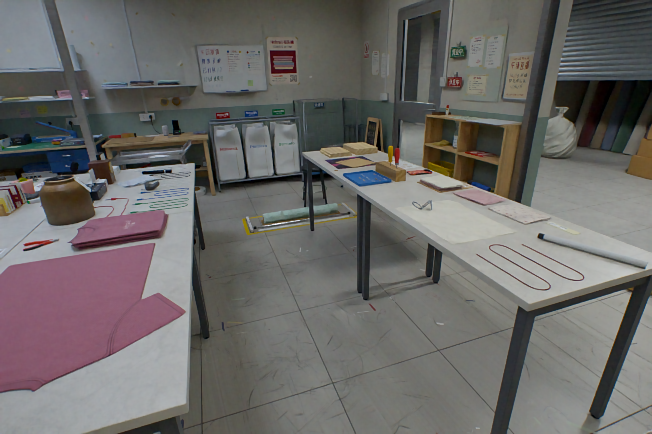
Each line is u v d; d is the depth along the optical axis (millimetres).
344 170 2426
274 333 2002
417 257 2784
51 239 1462
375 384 1648
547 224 1465
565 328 1966
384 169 2235
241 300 2313
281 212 3531
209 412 1536
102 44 4011
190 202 1882
